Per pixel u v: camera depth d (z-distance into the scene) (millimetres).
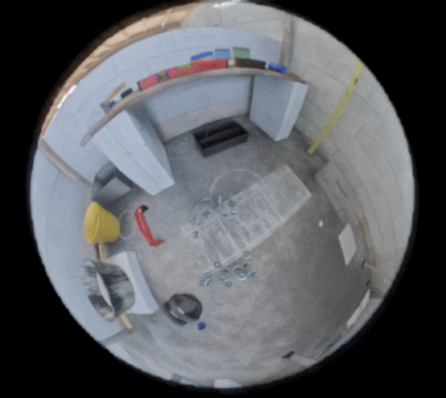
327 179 630
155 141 651
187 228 659
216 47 361
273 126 855
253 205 704
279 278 511
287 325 333
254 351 236
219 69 289
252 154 872
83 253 358
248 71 326
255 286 505
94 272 298
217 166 831
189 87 635
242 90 835
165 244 618
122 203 738
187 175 810
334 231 582
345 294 305
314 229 611
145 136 454
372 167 345
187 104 771
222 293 496
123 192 736
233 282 524
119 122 263
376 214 356
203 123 1032
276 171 802
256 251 592
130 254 529
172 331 340
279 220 657
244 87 807
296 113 682
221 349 271
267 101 728
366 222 480
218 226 660
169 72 235
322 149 823
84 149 430
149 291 471
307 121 851
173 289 500
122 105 229
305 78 510
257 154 871
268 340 286
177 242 625
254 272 527
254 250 595
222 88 755
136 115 369
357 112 273
